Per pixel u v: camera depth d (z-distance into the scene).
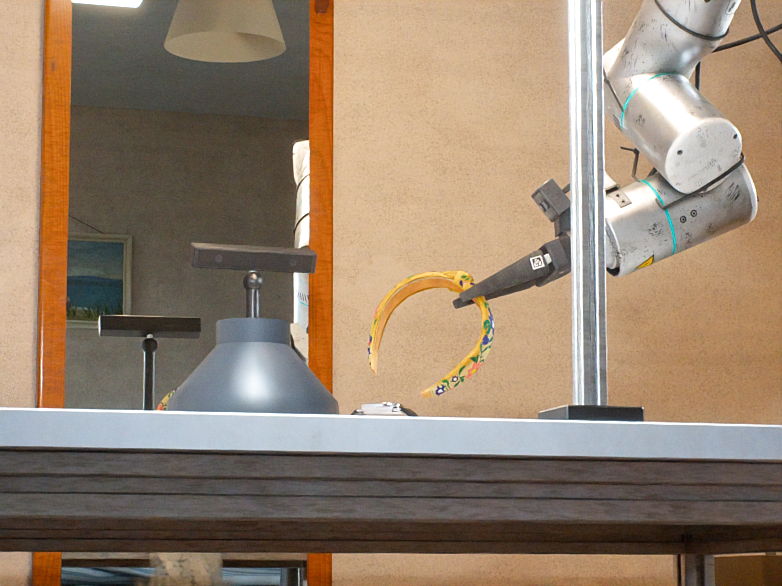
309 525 2.769
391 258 3.300
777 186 3.509
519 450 1.466
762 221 3.492
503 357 3.332
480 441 1.459
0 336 3.111
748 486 1.532
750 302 3.467
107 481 1.405
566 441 1.476
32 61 3.177
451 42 3.374
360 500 1.441
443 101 3.358
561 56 3.426
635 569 3.351
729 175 2.511
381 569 3.232
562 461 1.484
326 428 1.430
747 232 3.482
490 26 3.397
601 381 1.522
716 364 3.436
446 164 3.346
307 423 1.427
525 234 3.369
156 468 1.405
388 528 2.798
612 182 2.531
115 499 1.395
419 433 1.448
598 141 1.545
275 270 2.809
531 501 1.474
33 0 3.189
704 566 2.914
